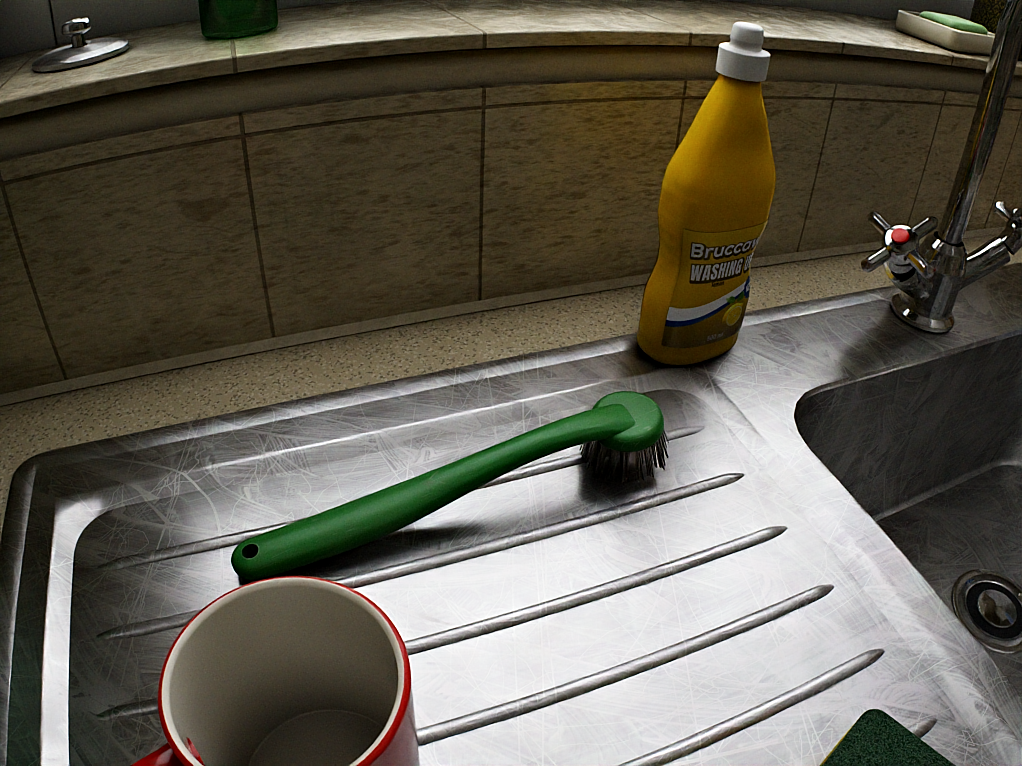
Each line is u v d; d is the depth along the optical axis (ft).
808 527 1.271
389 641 0.720
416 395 1.497
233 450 1.343
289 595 0.773
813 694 0.998
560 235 1.738
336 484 1.318
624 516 1.286
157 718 0.921
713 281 1.483
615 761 0.922
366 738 0.905
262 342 1.606
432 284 1.690
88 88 1.144
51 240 1.275
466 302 1.756
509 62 1.458
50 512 1.181
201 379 1.521
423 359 1.608
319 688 0.897
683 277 1.470
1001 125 2.082
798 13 2.026
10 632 0.971
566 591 1.153
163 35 1.444
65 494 1.219
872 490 1.933
